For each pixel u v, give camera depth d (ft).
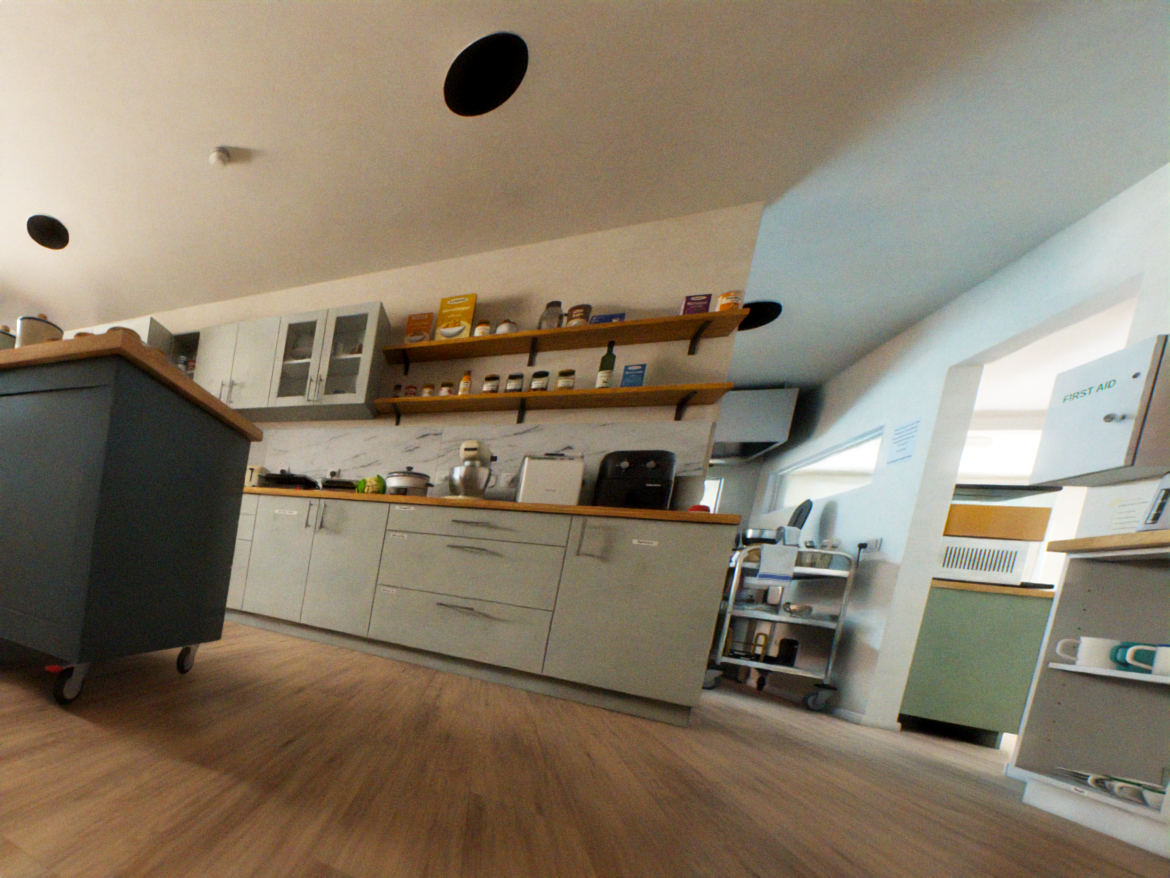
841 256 8.349
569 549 7.213
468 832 2.883
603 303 8.531
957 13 5.009
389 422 10.446
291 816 2.766
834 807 4.292
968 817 4.569
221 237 10.262
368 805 3.037
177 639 4.913
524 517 7.527
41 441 4.062
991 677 8.731
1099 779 4.875
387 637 8.584
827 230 7.866
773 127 6.398
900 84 5.706
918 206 7.214
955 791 5.429
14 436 4.261
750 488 14.895
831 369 11.817
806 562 10.557
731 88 6.011
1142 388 5.505
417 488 9.142
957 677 8.928
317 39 6.150
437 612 8.158
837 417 11.633
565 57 5.940
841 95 5.910
